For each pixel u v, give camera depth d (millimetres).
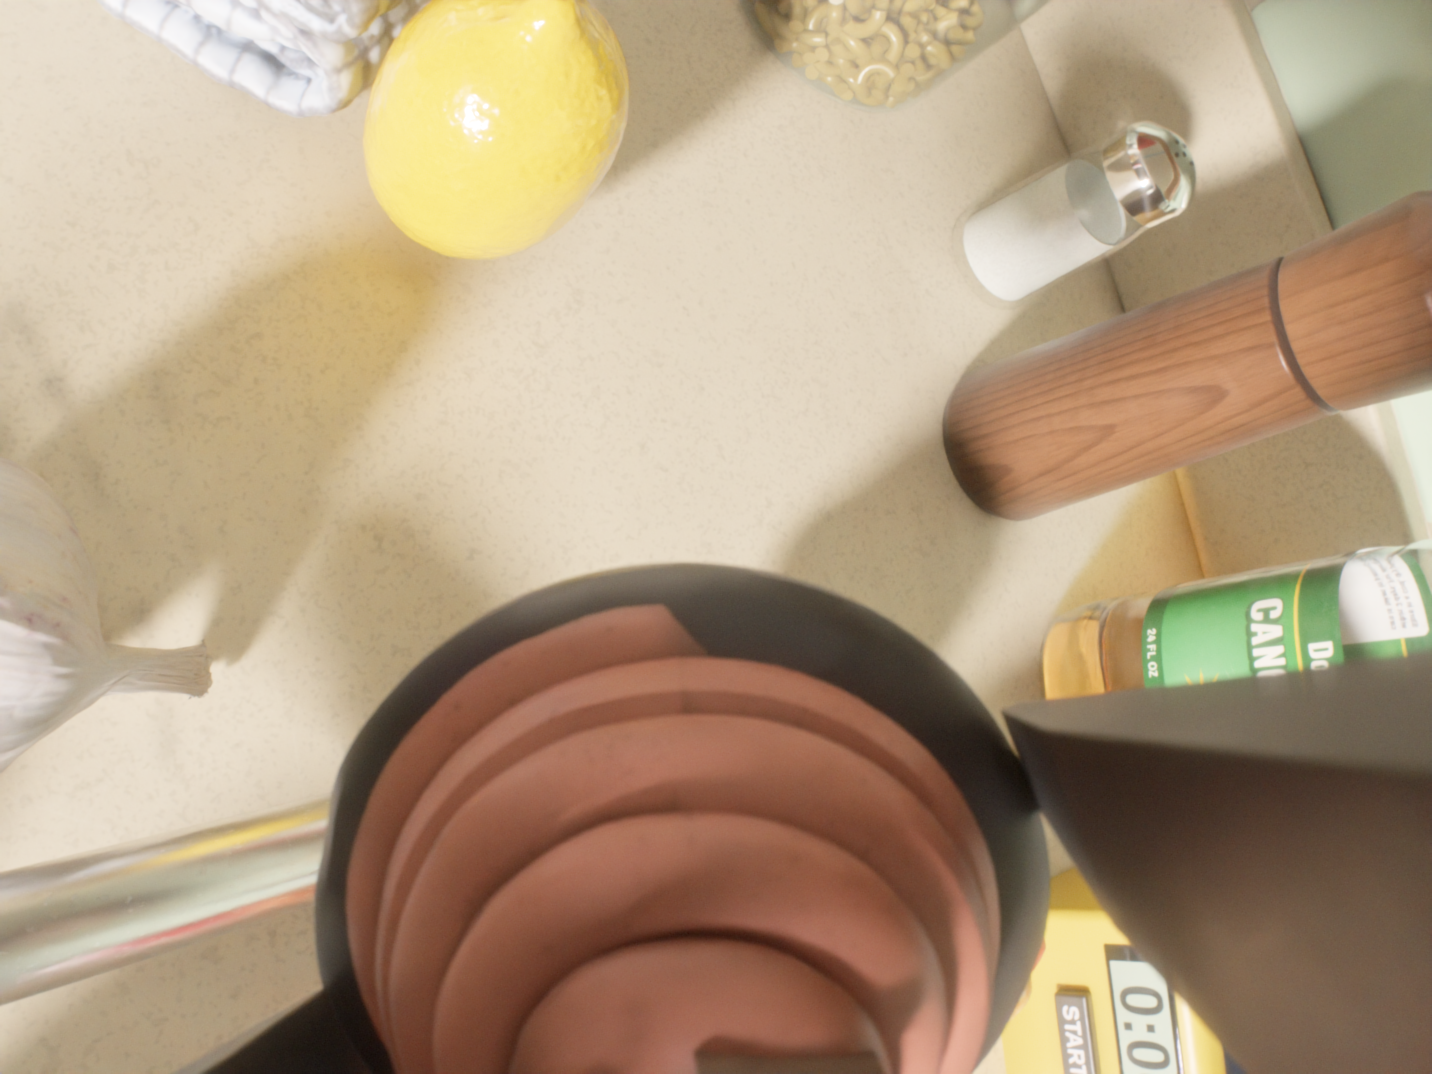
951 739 77
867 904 60
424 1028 63
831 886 60
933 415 321
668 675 71
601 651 75
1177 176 277
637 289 271
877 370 312
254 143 223
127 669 167
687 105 294
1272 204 329
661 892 58
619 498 256
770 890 59
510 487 241
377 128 193
